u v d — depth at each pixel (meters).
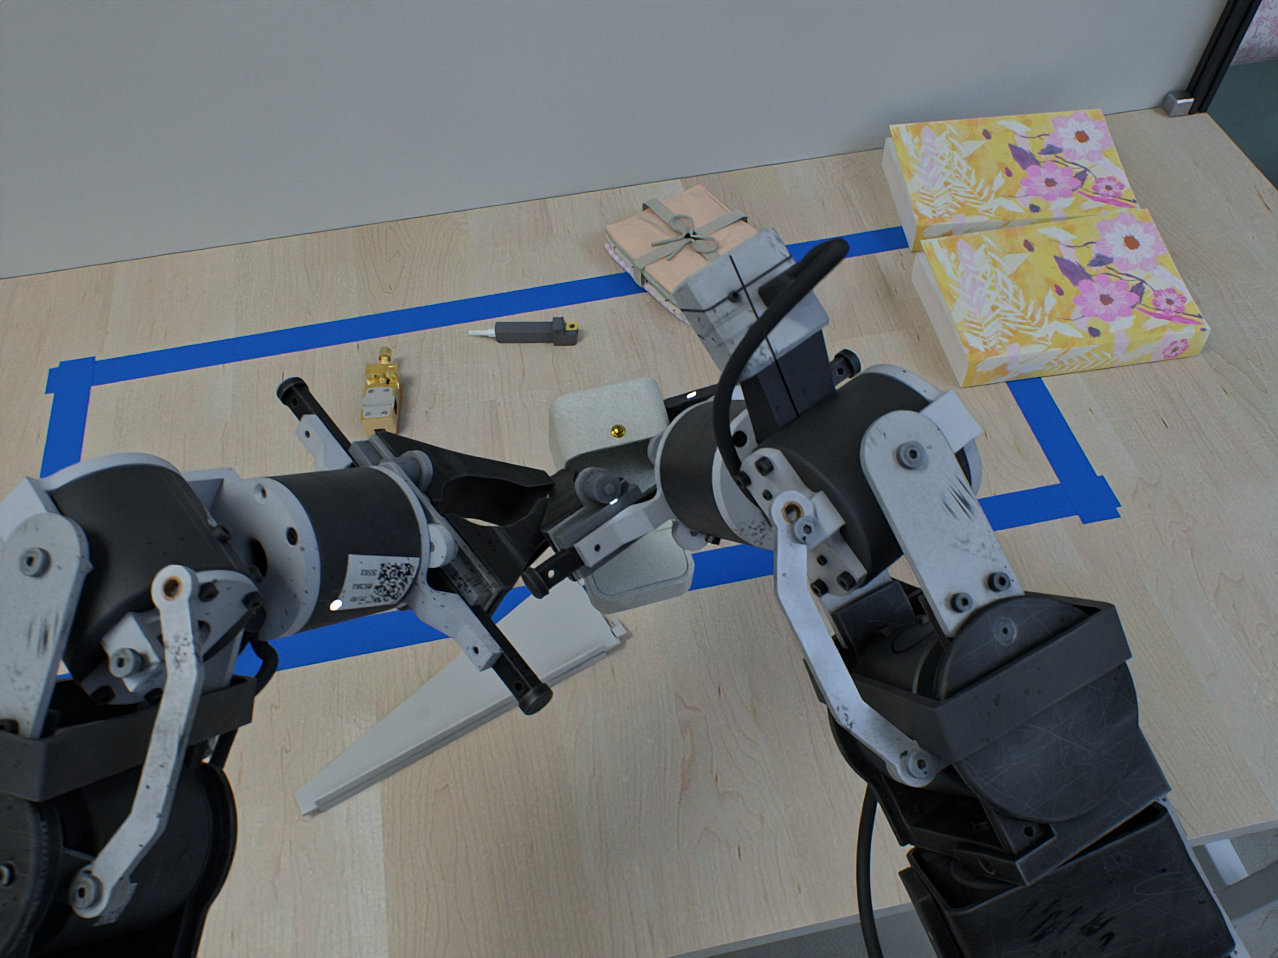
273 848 0.590
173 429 0.779
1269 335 0.810
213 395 0.799
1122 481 0.729
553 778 0.610
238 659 0.662
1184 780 0.601
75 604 0.266
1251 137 1.655
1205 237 0.880
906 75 0.903
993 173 0.883
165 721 0.260
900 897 0.566
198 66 0.768
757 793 0.602
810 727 0.626
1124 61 0.939
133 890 0.281
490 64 0.814
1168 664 0.645
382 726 0.626
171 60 0.760
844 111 0.921
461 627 0.366
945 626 0.280
